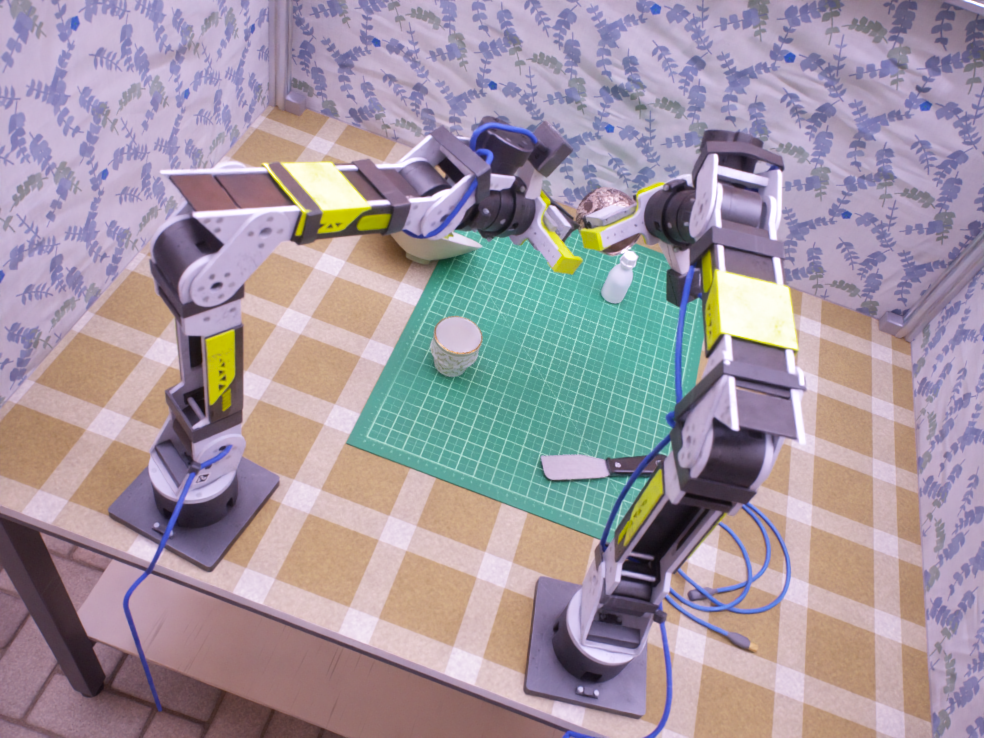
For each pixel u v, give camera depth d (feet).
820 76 3.956
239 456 3.055
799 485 4.007
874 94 3.946
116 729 5.172
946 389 4.238
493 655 3.189
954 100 3.864
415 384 3.878
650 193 3.072
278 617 3.177
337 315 4.043
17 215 3.039
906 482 4.162
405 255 4.387
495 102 4.553
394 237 4.199
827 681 3.418
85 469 3.299
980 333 4.122
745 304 2.345
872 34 3.757
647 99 4.287
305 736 5.369
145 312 3.816
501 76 4.429
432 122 4.765
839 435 4.259
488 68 4.417
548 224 3.096
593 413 3.996
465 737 4.829
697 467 2.263
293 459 3.518
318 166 2.510
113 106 3.374
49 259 3.329
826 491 4.020
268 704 4.714
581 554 3.532
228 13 4.023
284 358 3.823
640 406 4.085
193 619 4.909
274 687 4.775
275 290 4.056
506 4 4.136
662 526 2.783
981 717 3.138
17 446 3.298
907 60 3.795
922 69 3.805
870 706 3.392
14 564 3.719
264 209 2.225
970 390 4.020
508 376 4.024
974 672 3.264
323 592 3.199
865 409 4.411
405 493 3.532
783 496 3.947
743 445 2.252
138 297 3.858
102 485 3.273
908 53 3.773
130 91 3.453
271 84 4.778
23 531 3.573
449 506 3.538
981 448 3.759
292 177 2.396
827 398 4.402
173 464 3.014
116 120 3.430
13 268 3.128
